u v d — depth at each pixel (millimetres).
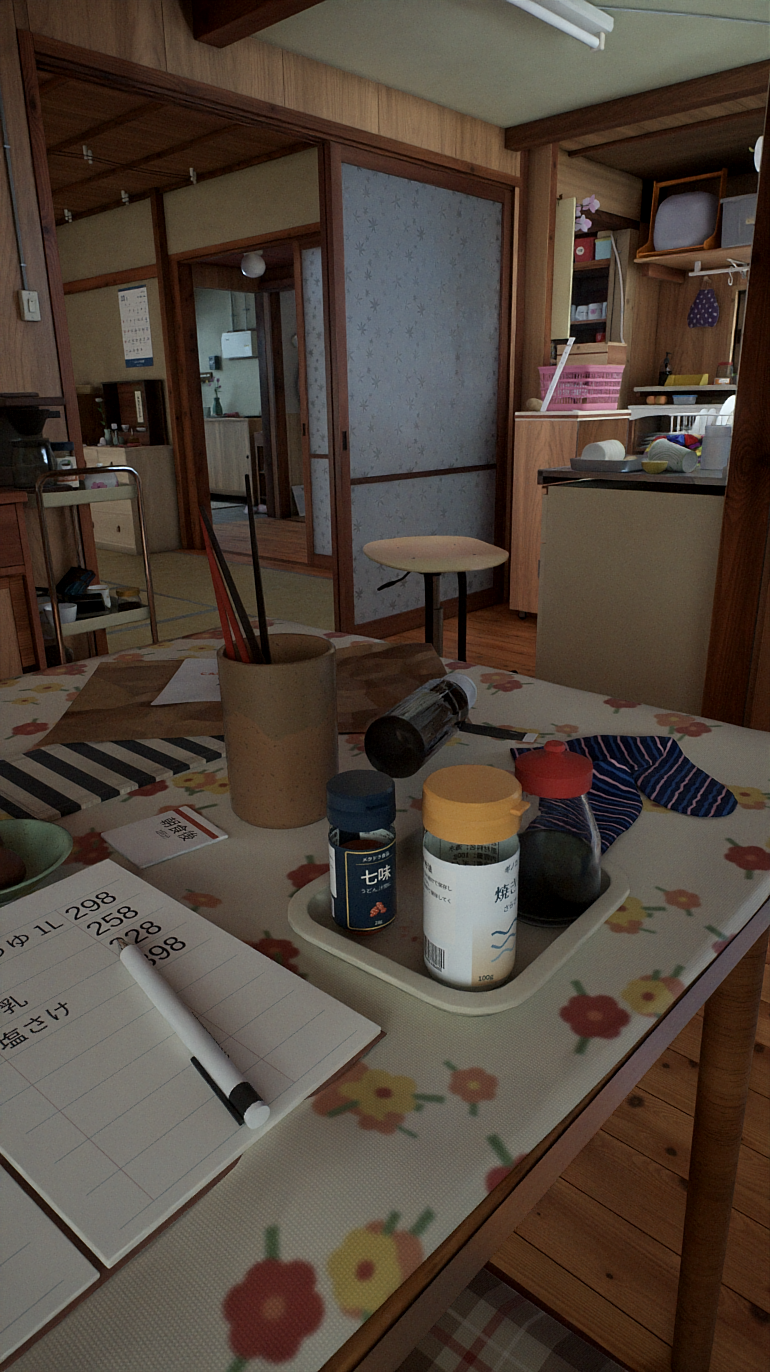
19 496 1973
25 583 2052
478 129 3483
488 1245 317
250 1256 287
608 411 3679
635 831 581
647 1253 1028
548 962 419
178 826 592
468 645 3600
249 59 2664
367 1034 386
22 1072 355
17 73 2191
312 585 4839
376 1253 290
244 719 567
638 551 2128
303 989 411
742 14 2545
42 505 2061
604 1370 458
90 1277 279
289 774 576
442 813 389
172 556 5854
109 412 6228
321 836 582
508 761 697
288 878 531
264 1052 372
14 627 2069
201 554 5911
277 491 7623
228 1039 379
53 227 2333
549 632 2369
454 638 3710
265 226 4882
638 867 536
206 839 574
